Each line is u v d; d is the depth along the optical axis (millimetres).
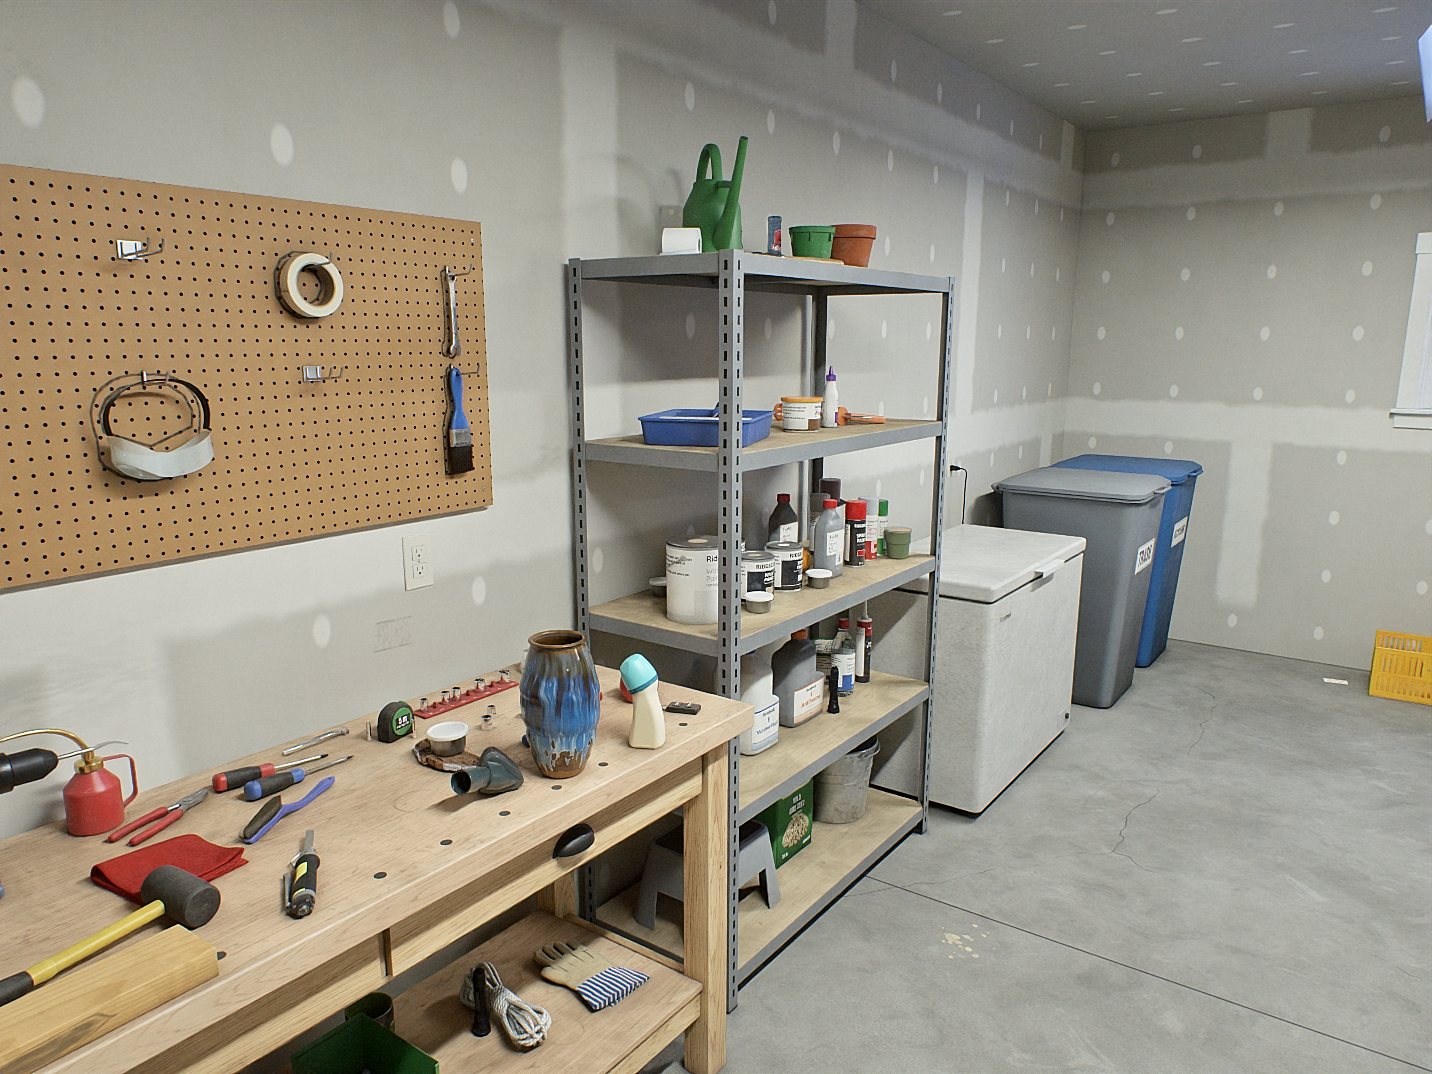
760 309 3120
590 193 2459
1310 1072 2299
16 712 1577
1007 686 3533
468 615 2308
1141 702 4642
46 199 1504
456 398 2146
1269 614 5328
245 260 1761
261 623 1894
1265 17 3502
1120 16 3496
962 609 3360
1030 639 3682
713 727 2019
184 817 1628
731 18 2823
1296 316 5031
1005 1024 2457
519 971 2259
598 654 2696
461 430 2160
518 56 2225
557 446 2474
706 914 2180
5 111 1468
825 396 2857
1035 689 3809
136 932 1313
